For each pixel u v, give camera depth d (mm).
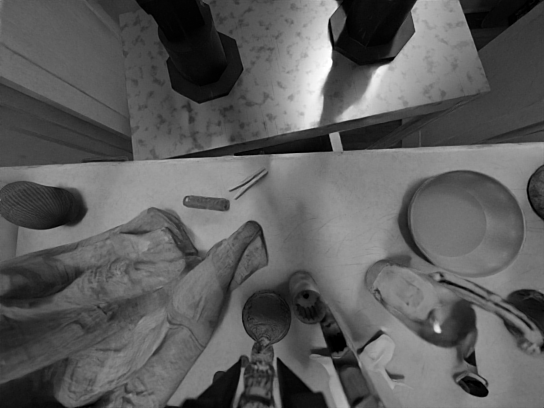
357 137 1121
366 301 198
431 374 187
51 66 363
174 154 347
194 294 154
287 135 346
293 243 210
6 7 308
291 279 200
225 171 225
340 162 216
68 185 239
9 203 179
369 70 336
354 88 334
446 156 208
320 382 193
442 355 188
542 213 189
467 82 320
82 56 430
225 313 208
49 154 476
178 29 269
